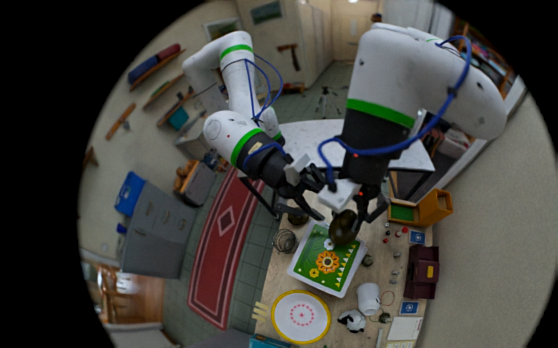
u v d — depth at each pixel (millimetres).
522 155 102
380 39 75
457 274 354
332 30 2370
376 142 162
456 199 434
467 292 276
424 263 432
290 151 750
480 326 163
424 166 676
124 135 395
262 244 1347
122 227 498
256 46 1397
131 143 527
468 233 344
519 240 126
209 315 1080
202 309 1100
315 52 2042
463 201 389
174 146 1159
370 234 581
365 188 243
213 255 1322
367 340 428
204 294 1165
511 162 149
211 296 1160
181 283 1206
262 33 1121
